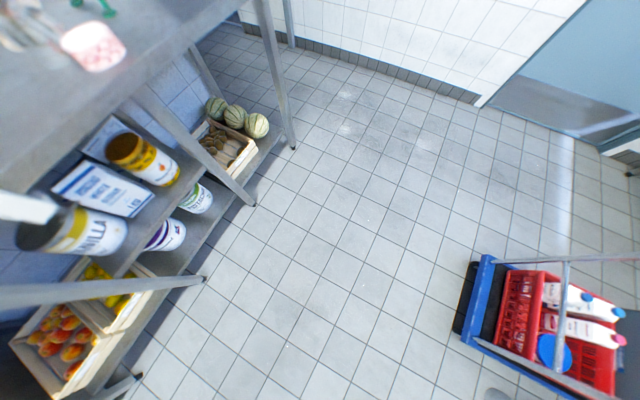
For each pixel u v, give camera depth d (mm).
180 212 963
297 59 1712
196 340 942
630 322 609
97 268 813
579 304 619
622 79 977
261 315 980
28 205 298
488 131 1365
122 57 361
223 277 1052
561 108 1221
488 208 1151
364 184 1232
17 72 361
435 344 908
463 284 1002
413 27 1232
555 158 1269
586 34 918
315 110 1472
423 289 1001
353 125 1408
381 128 1392
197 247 902
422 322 945
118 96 355
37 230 445
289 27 1606
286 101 941
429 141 1342
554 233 1082
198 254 1101
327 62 1684
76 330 769
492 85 1282
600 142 1258
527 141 1326
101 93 331
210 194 971
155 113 442
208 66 1723
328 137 1373
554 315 718
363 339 928
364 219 1150
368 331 940
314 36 1617
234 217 1177
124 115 791
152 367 901
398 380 861
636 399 528
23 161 283
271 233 1135
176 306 1002
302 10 1475
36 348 709
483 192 1190
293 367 893
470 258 1049
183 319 978
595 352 652
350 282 1027
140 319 788
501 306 796
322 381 870
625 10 804
